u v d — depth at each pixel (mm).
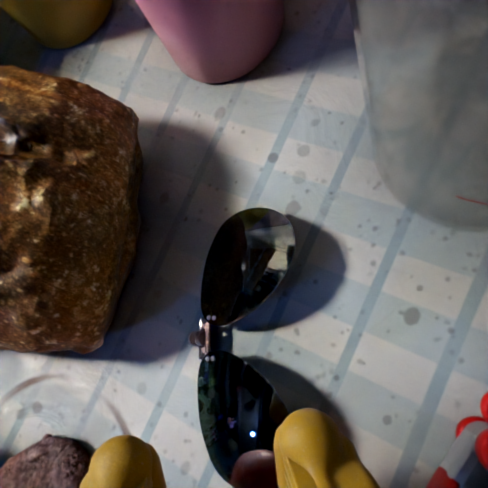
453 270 169
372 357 172
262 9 190
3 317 165
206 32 186
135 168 201
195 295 203
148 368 202
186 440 189
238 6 178
